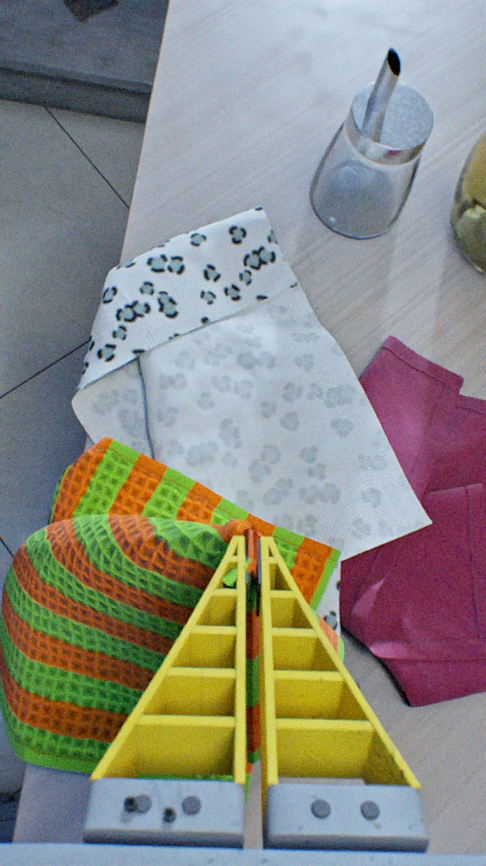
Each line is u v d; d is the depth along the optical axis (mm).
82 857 154
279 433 467
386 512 447
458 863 156
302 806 172
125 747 187
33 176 1541
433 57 589
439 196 550
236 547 250
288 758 198
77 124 1591
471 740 438
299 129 553
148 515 437
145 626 352
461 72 588
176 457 449
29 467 1362
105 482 442
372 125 450
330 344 490
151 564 305
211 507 440
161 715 191
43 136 1572
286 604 232
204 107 548
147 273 481
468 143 567
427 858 157
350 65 576
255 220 505
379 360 494
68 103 1576
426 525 459
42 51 1461
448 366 509
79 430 1393
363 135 448
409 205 544
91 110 1589
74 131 1585
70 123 1590
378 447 464
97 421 465
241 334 487
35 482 1355
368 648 419
